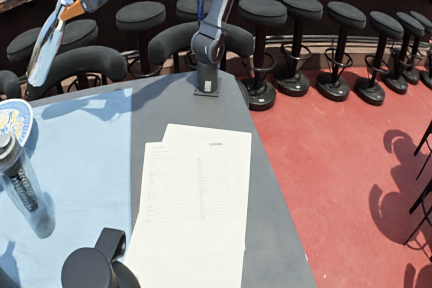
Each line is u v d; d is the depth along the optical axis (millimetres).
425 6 3048
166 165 673
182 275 490
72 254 209
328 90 2628
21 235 513
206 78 834
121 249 284
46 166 661
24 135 654
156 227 559
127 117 794
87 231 542
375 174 1985
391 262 1458
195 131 755
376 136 2288
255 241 539
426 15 3147
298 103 2596
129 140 731
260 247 530
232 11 2749
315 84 2800
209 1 2150
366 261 1497
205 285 477
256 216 579
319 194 1887
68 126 770
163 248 527
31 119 692
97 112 812
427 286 1267
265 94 2555
